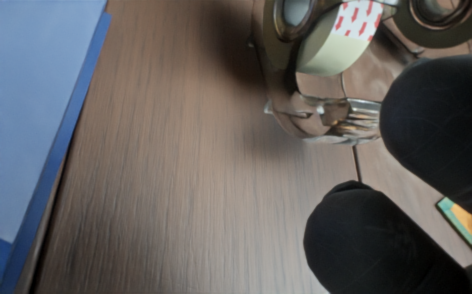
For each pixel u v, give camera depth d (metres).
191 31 0.202
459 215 0.214
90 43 0.128
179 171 0.160
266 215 0.166
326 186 0.188
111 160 0.150
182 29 0.200
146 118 0.165
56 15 0.115
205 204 0.157
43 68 0.107
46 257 0.126
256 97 0.198
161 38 0.191
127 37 0.182
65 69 0.113
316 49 0.168
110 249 0.135
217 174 0.166
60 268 0.126
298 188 0.181
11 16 0.103
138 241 0.140
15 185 0.093
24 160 0.096
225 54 0.204
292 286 0.156
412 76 0.083
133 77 0.173
